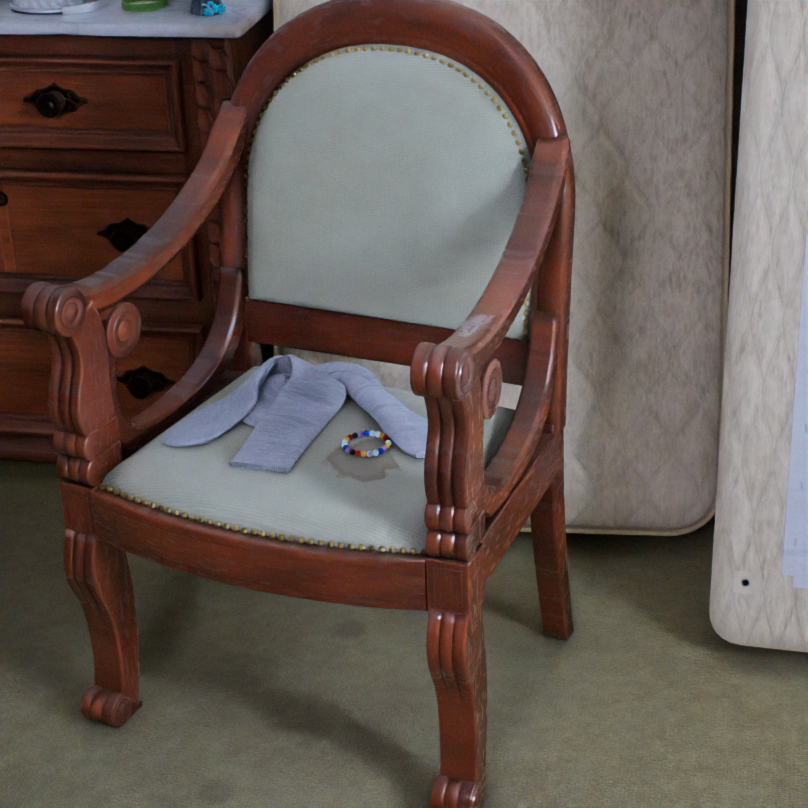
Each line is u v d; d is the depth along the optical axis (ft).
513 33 9.004
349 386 7.970
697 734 7.975
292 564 7.201
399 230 7.953
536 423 7.731
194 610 9.045
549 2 8.963
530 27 8.990
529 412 7.768
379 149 7.895
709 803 7.548
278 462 7.468
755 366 8.043
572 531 9.234
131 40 9.136
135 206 9.527
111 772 7.890
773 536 8.186
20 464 10.538
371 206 7.979
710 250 9.001
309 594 7.236
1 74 9.356
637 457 9.123
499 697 8.281
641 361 9.075
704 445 9.097
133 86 9.235
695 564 9.258
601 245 9.053
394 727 8.106
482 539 7.195
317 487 7.339
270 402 7.950
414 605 7.138
